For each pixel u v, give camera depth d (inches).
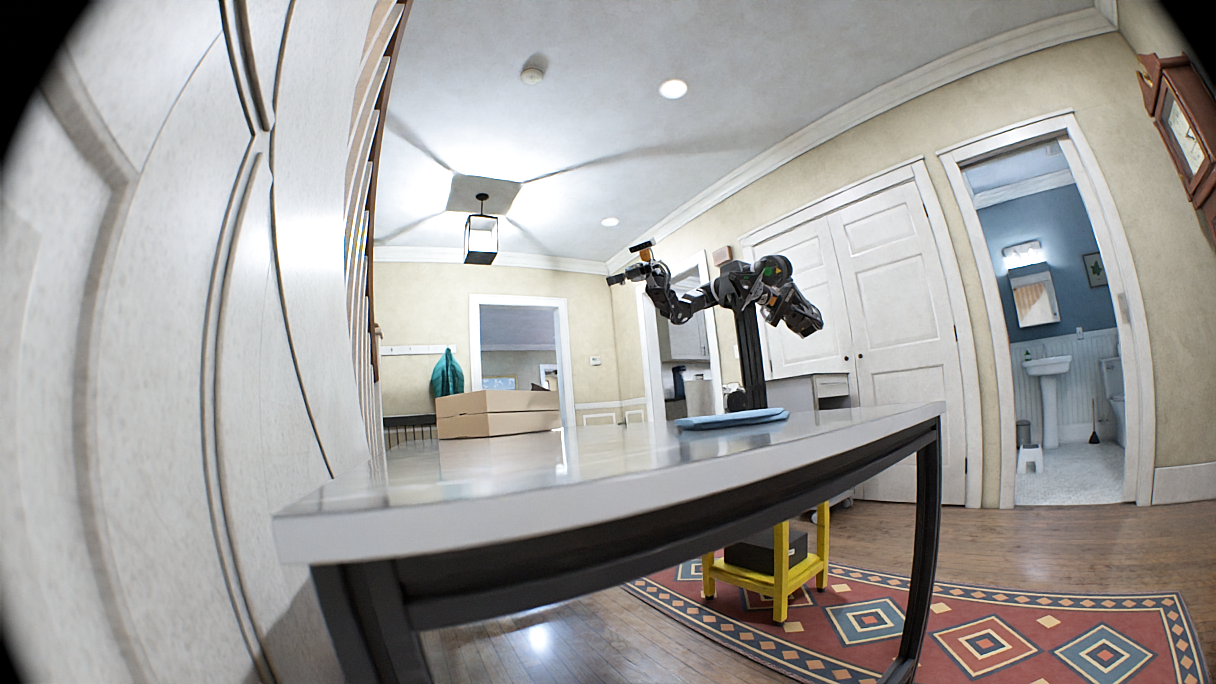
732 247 123.20
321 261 15.12
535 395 48.40
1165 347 18.76
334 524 4.52
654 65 66.35
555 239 157.21
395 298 139.09
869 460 14.02
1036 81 28.76
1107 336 62.17
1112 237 26.70
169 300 3.52
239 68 3.19
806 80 67.25
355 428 27.21
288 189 8.73
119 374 2.19
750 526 9.37
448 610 5.59
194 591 3.48
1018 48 27.72
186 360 4.35
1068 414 80.74
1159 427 20.86
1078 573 23.27
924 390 73.32
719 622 44.90
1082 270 68.24
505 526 5.93
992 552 40.73
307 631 8.78
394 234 126.01
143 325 2.78
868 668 28.10
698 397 37.82
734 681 32.25
